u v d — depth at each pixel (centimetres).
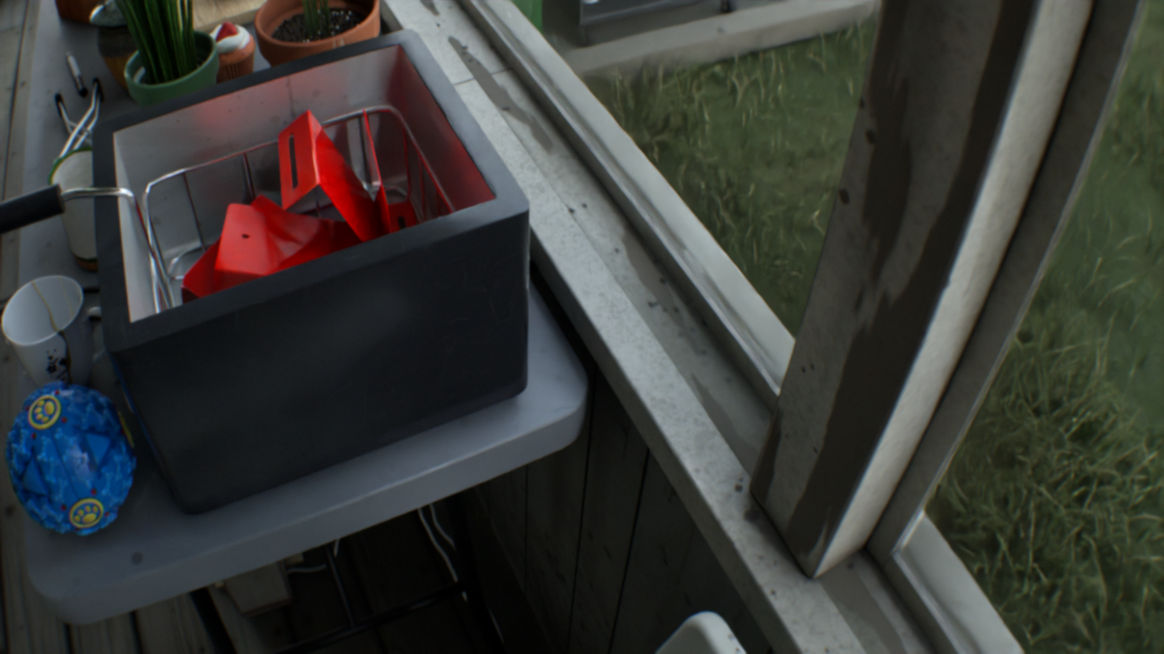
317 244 71.1
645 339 74.3
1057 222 37.1
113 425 62.4
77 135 101.9
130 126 69.9
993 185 35.8
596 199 87.0
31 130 105.3
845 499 51.5
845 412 49.6
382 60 78.1
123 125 69.9
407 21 111.9
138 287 62.9
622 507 84.9
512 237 62.7
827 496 53.4
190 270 71.4
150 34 90.1
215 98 72.4
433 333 64.9
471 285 63.7
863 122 42.1
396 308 61.6
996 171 35.2
